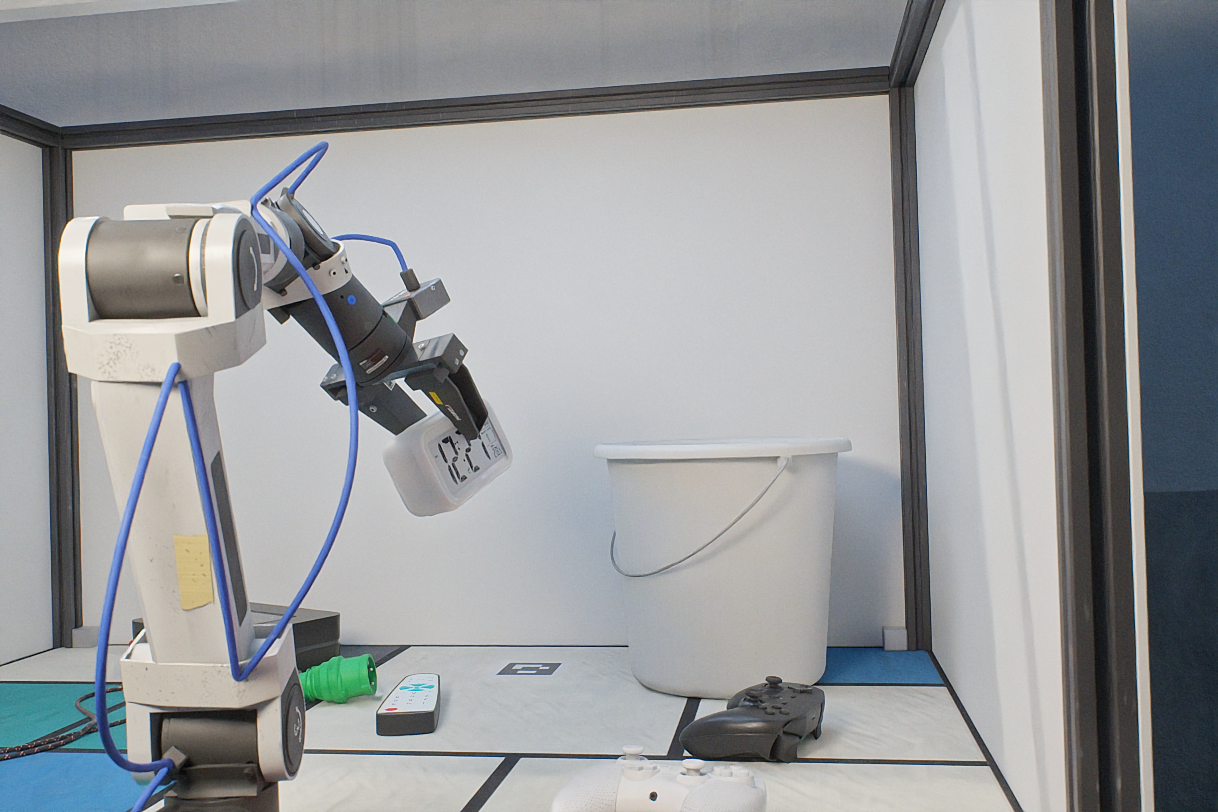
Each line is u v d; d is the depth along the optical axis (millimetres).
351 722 1202
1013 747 916
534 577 1581
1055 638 752
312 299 885
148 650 689
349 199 1627
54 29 1902
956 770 987
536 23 1792
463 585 1596
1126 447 571
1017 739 898
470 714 1221
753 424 1536
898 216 1480
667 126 1557
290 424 1638
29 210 1639
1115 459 572
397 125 1605
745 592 1231
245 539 1647
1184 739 1654
